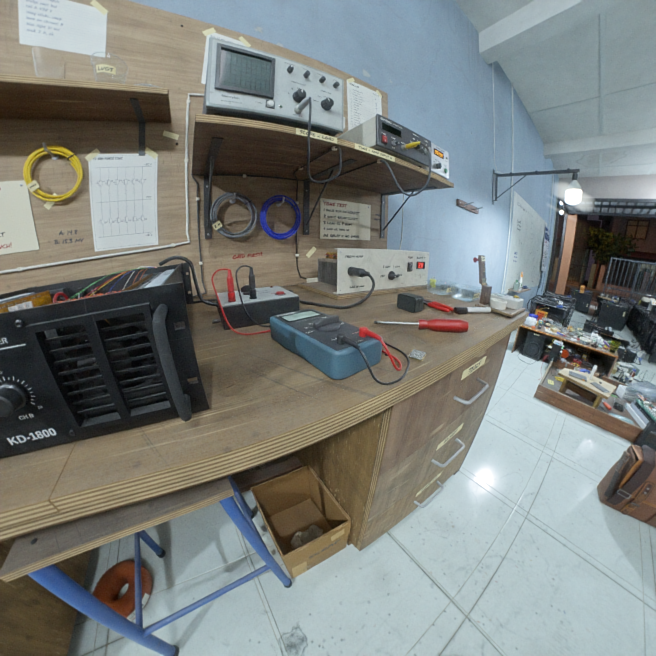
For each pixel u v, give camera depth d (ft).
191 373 0.697
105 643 0.953
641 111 4.171
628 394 3.789
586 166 8.967
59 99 0.968
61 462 0.427
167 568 1.678
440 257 4.990
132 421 0.608
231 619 1.359
